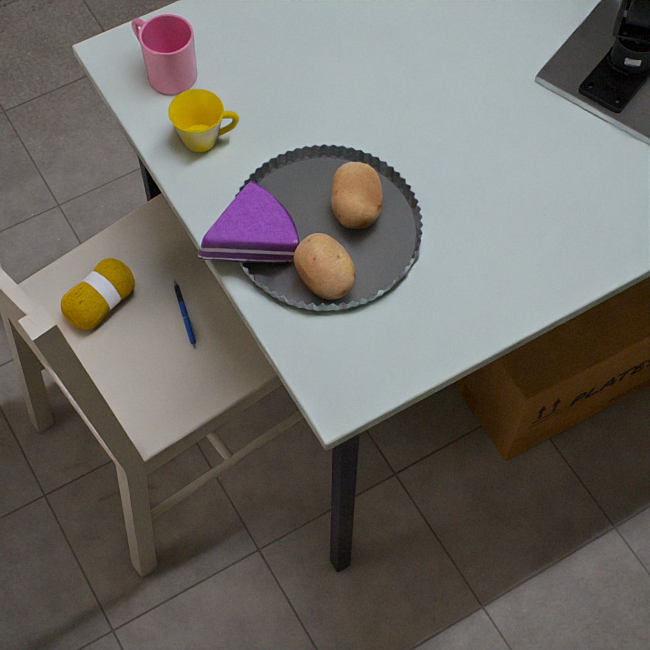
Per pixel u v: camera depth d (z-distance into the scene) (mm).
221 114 1782
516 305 1706
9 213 2684
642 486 2375
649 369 2381
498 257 1745
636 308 2247
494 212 1783
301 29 1955
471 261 1741
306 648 2219
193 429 1936
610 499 2362
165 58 1809
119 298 2011
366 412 1624
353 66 1917
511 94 1891
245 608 2255
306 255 1665
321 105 1879
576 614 2251
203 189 1801
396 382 1646
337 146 1809
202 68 1914
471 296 1713
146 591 2269
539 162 1827
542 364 2190
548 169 1821
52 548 2309
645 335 2220
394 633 2233
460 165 1824
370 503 2356
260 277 1725
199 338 2014
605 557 2305
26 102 2836
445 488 2372
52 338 1477
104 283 1989
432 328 1687
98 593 2267
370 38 1946
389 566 2295
